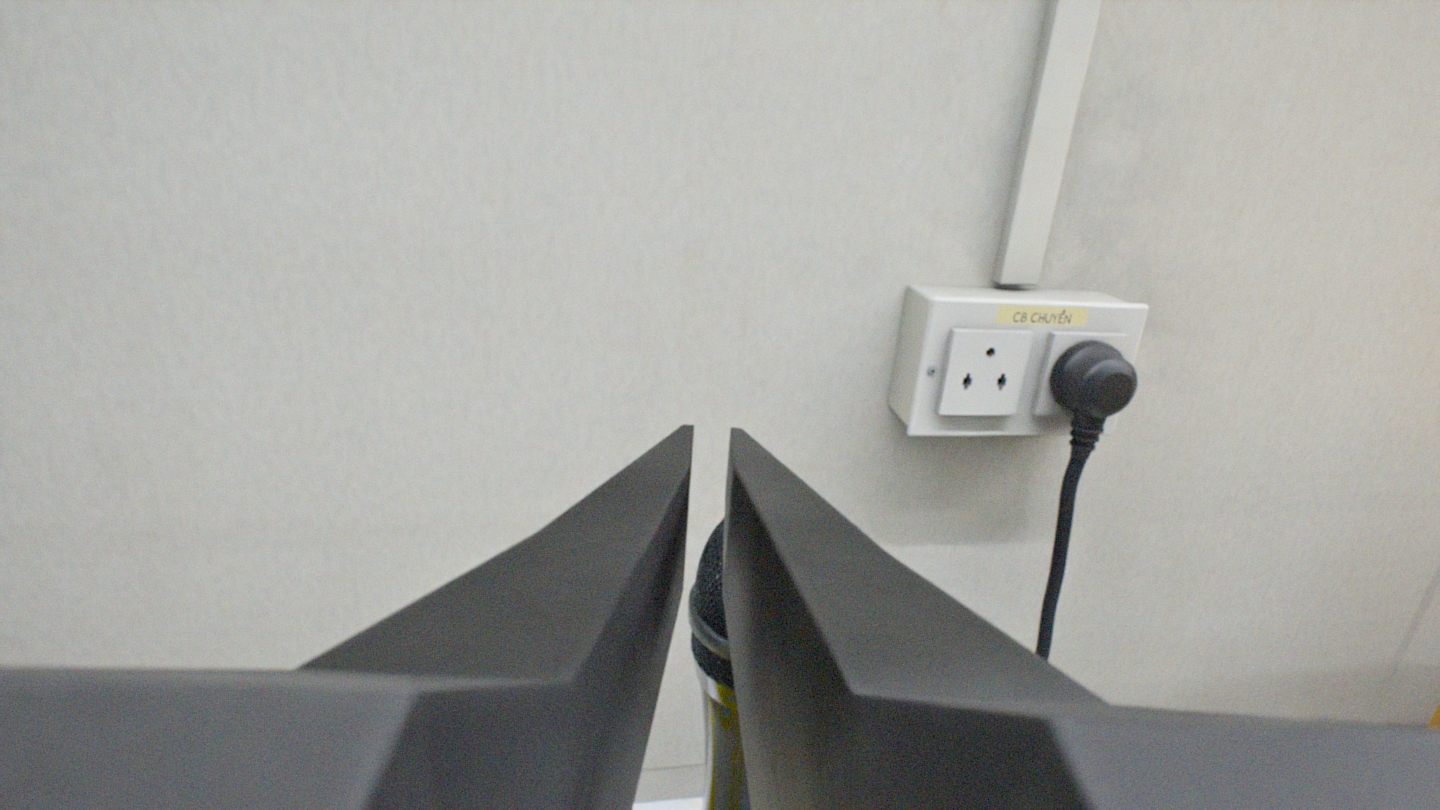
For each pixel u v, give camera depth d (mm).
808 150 357
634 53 328
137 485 357
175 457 355
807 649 56
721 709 235
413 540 394
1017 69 361
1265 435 475
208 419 352
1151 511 481
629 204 351
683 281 369
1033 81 363
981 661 50
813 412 409
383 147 323
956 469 441
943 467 439
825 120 353
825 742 51
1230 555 509
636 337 375
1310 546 520
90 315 326
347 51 308
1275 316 443
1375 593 551
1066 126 364
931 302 358
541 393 377
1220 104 387
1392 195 427
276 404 355
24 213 308
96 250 318
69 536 360
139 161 309
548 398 379
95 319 327
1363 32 387
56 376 333
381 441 371
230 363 344
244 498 369
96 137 303
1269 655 554
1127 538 486
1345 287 444
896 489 438
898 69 351
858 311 392
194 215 320
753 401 400
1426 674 598
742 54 336
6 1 282
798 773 58
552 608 53
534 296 359
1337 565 532
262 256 330
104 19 289
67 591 370
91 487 353
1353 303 450
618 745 62
